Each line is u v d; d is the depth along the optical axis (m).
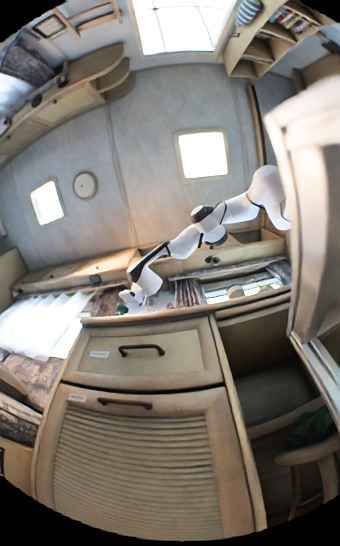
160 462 0.100
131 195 1.271
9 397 0.177
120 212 1.334
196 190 1.296
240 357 0.439
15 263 1.293
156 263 1.133
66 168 1.060
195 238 0.692
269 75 0.689
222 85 0.806
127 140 1.031
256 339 0.389
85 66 0.374
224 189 1.302
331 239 0.100
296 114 0.062
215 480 0.064
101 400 0.173
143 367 0.271
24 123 0.513
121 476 0.067
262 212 1.385
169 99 0.875
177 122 0.991
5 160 0.768
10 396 0.205
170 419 0.171
